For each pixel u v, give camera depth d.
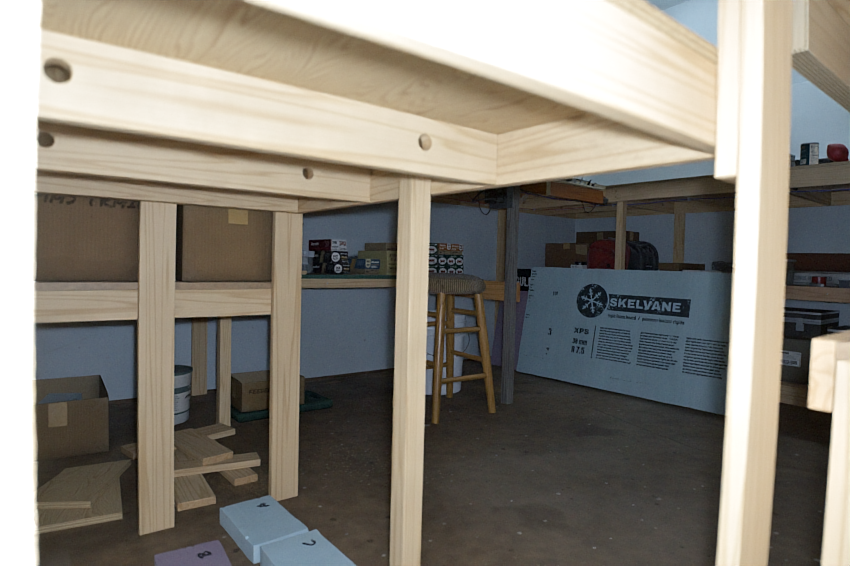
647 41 0.390
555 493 1.404
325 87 0.563
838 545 0.451
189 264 1.209
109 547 1.065
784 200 0.471
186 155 0.810
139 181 1.062
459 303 3.239
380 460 1.610
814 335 2.411
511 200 2.272
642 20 0.386
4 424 0.135
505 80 0.321
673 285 2.436
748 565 0.457
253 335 2.457
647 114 0.393
